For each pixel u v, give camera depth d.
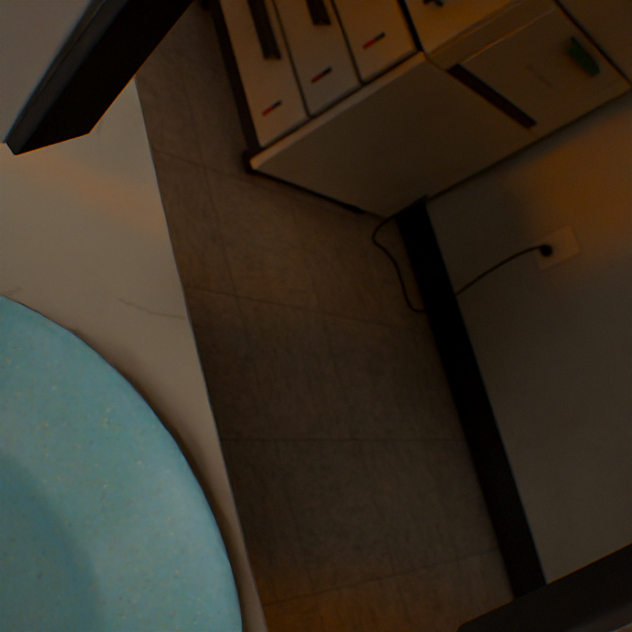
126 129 0.264
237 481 1.697
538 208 2.478
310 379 2.028
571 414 2.367
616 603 0.082
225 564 0.195
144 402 0.195
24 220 0.217
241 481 1.706
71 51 0.089
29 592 0.173
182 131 2.006
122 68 0.097
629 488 2.257
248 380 1.847
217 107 2.166
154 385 0.232
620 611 0.081
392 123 2.039
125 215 0.249
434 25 1.805
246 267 1.999
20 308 0.177
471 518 2.378
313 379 2.038
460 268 2.597
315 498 1.869
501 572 2.397
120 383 0.192
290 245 2.185
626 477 2.265
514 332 2.484
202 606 0.191
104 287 0.231
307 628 1.686
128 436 0.194
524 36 1.833
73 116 0.099
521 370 2.461
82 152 0.244
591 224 2.386
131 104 0.271
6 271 0.206
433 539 2.181
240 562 0.231
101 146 0.252
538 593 0.098
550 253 2.427
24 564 0.174
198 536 0.195
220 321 1.849
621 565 0.089
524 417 2.442
